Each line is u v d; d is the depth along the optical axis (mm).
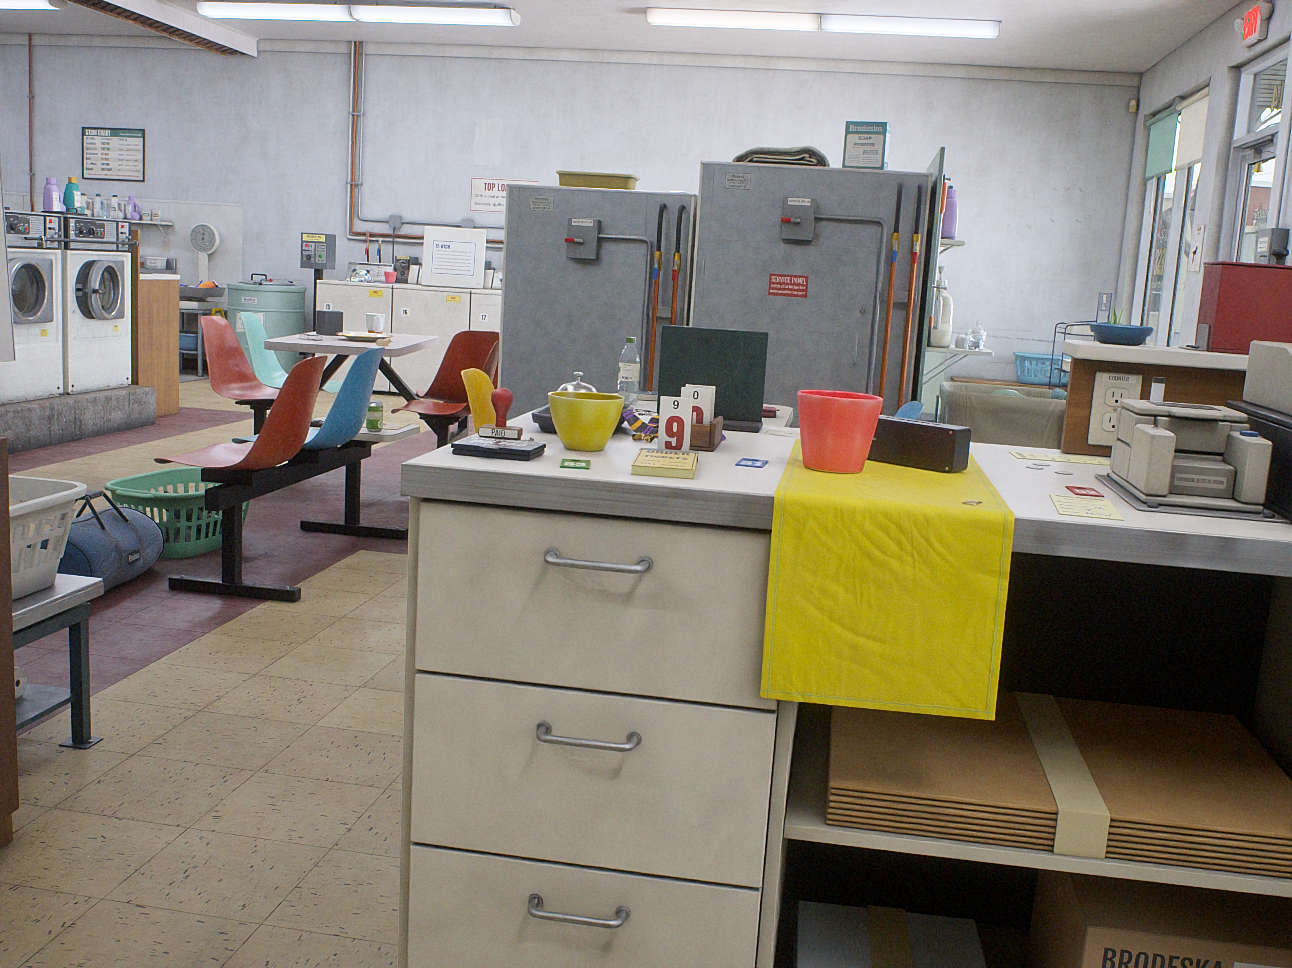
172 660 3515
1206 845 1460
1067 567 1979
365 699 3312
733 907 1510
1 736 2265
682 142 10605
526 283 5431
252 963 2049
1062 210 10221
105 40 11228
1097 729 1763
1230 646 1959
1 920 2118
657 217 5303
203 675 3410
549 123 10751
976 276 10410
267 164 11195
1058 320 10364
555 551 1470
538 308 5441
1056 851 1485
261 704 3224
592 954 1549
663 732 1488
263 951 2087
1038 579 1989
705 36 9697
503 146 10844
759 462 1637
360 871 2385
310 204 11193
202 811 2590
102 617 3868
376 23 9980
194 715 3116
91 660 3468
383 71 10900
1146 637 1977
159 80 11226
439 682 1522
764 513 1416
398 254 11141
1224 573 1943
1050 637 2001
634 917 1533
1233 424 1548
